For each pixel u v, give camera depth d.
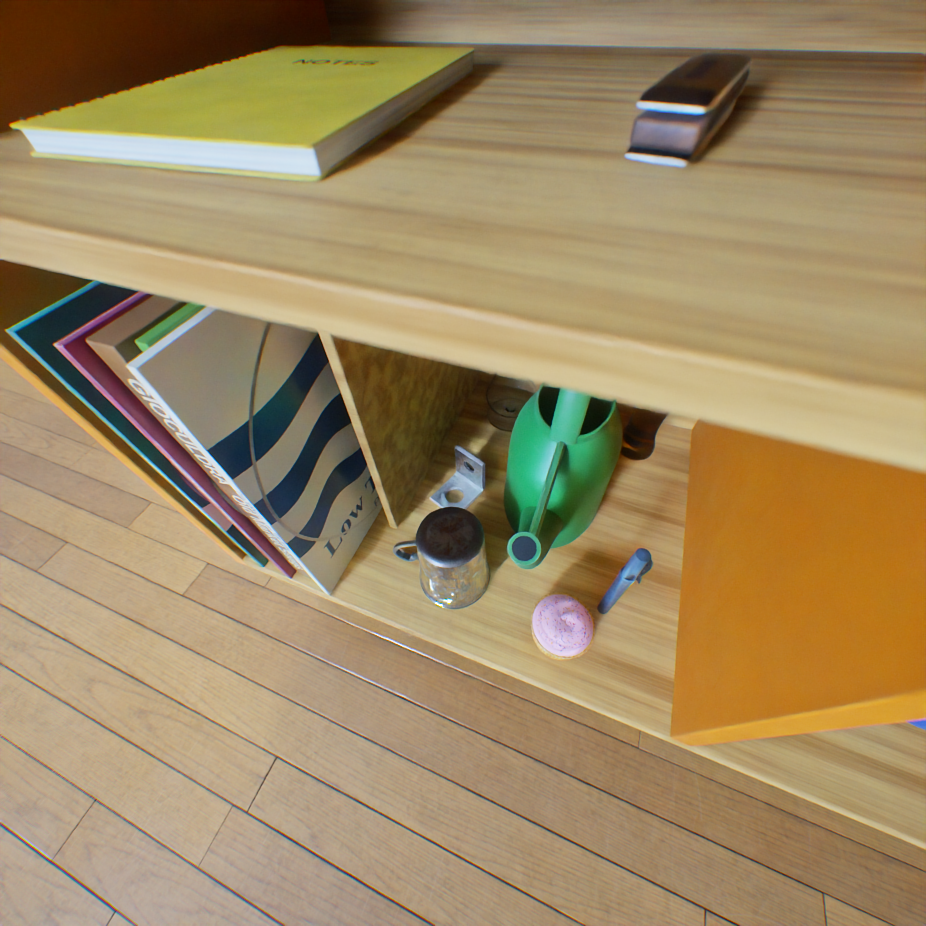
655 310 0.095
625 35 0.317
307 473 0.343
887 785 0.332
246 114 0.172
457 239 0.121
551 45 0.333
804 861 0.432
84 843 0.456
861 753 0.345
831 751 0.347
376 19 0.365
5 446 0.833
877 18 0.270
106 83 0.246
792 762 0.343
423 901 0.421
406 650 0.571
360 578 0.453
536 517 0.324
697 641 0.356
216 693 0.545
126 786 0.486
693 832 0.449
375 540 0.481
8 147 0.194
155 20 0.259
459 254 0.115
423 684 0.545
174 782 0.487
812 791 0.331
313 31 0.368
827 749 0.347
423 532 0.378
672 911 0.412
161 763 0.499
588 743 0.500
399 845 0.448
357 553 0.472
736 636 0.294
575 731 0.508
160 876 0.438
